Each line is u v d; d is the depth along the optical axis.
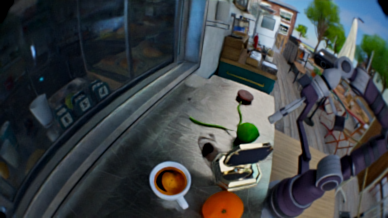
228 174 0.266
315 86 0.188
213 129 0.374
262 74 0.920
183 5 0.380
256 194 0.247
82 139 0.221
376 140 0.085
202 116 0.407
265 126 0.404
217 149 0.328
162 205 0.219
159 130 0.386
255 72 0.937
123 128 0.283
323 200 0.338
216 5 0.554
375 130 0.538
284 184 0.303
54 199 0.119
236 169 0.271
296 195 0.238
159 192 0.196
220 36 0.824
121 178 0.268
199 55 0.522
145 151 0.331
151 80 0.390
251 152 0.229
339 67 0.140
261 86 0.941
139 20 0.248
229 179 0.258
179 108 0.463
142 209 0.206
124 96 0.312
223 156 0.298
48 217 0.092
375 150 0.082
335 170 0.159
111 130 0.257
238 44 0.877
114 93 0.297
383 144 0.064
